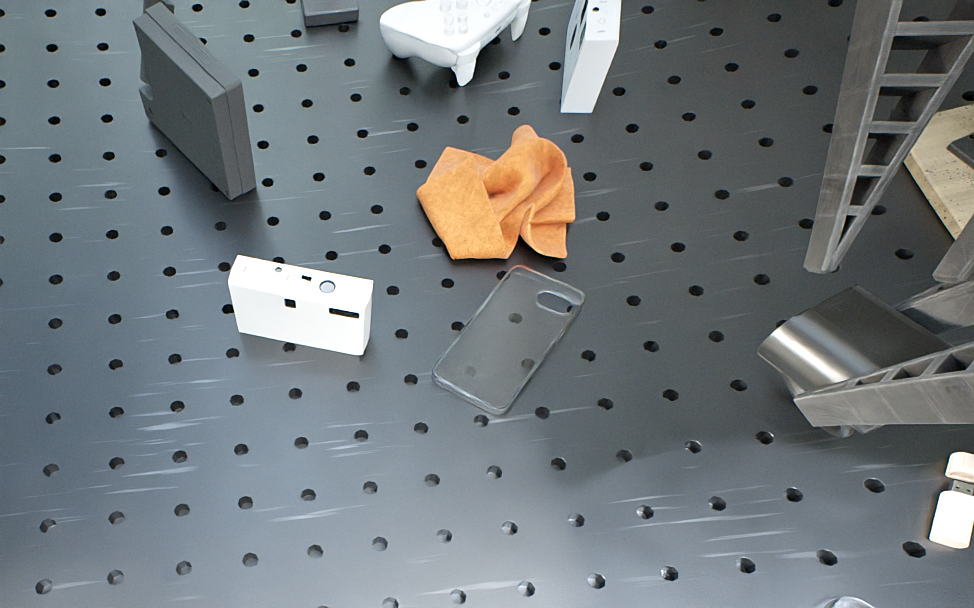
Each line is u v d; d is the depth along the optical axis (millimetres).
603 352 591
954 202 626
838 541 513
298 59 757
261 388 584
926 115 284
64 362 598
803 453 544
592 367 584
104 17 784
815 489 531
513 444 554
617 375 580
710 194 659
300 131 715
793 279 615
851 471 537
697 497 530
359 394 579
